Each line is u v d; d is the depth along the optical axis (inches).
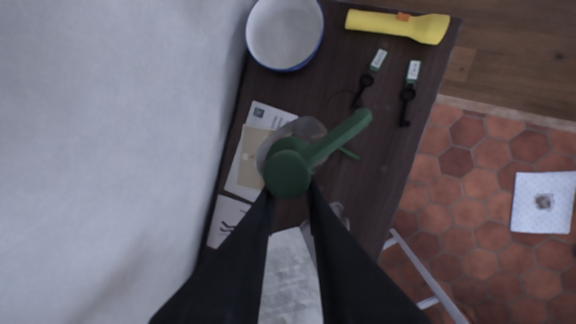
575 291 40.69
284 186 3.81
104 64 8.56
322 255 2.57
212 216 20.44
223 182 19.94
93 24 7.84
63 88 7.54
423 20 14.33
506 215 42.17
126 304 13.66
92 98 8.49
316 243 3.02
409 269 46.68
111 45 8.60
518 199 41.32
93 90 8.45
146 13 9.58
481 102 41.70
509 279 42.84
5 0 5.82
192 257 20.43
